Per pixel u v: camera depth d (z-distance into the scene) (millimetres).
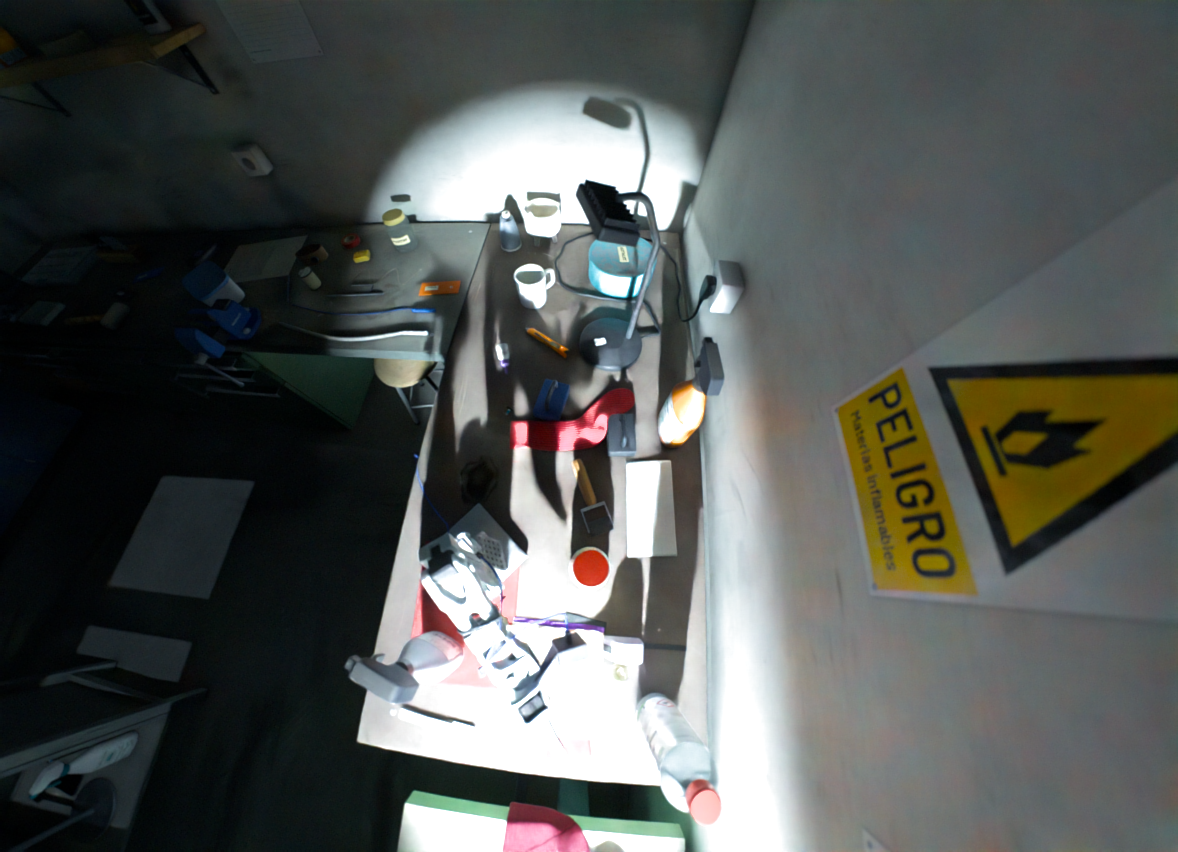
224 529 1498
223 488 1588
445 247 1021
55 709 899
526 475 712
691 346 848
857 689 268
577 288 934
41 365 1101
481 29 623
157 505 1544
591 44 637
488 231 1057
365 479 1615
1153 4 112
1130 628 119
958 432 211
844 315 339
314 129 819
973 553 192
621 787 1094
